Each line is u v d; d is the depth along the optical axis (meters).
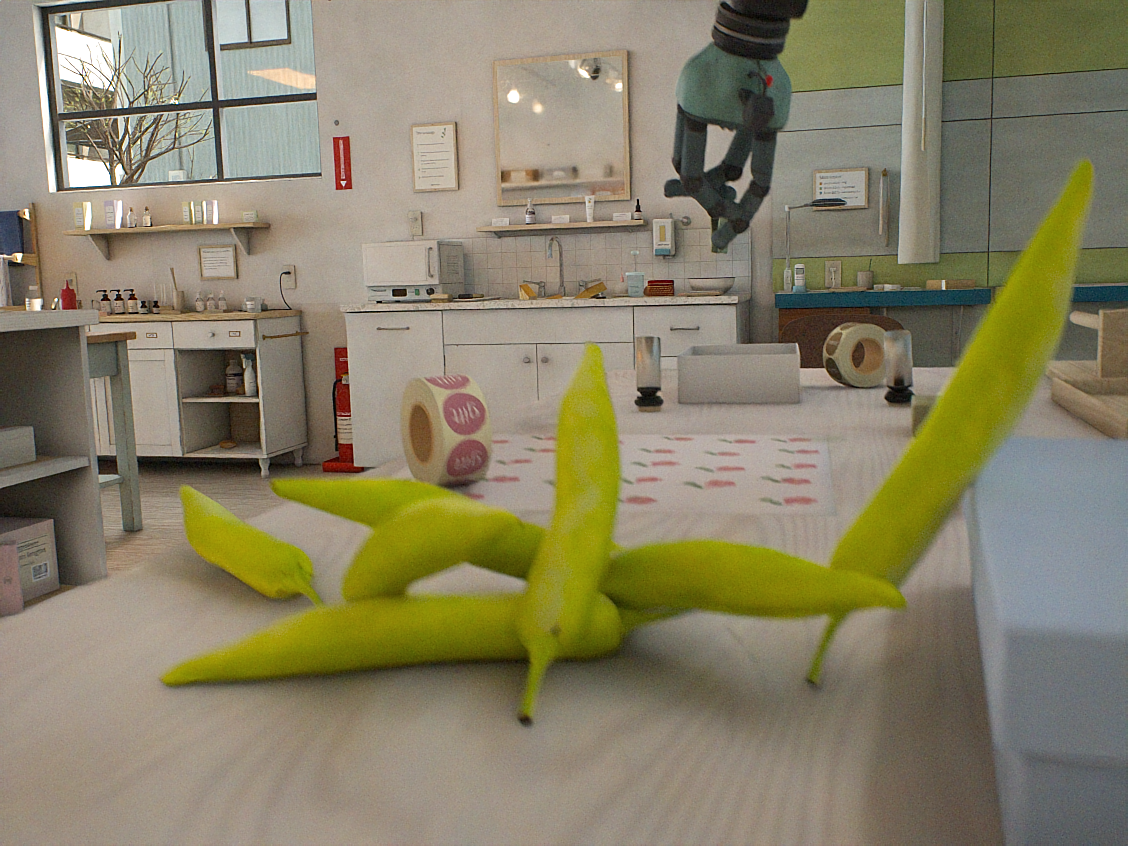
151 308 5.922
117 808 0.290
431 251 5.022
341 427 5.527
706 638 0.410
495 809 0.283
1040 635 0.218
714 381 1.130
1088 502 0.330
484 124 5.288
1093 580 0.250
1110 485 0.354
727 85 0.870
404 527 0.353
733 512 0.621
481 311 4.871
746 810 0.279
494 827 0.274
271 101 5.641
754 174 0.924
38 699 0.369
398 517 0.363
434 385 0.697
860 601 0.318
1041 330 0.344
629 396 1.223
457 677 0.378
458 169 5.355
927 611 0.434
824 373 1.420
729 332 4.595
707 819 0.275
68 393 2.103
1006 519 0.311
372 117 5.434
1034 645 0.219
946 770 0.298
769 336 5.074
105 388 5.558
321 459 5.779
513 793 0.292
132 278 5.926
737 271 5.061
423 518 0.345
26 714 0.357
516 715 0.344
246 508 4.715
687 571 0.369
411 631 0.380
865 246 4.888
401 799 0.290
